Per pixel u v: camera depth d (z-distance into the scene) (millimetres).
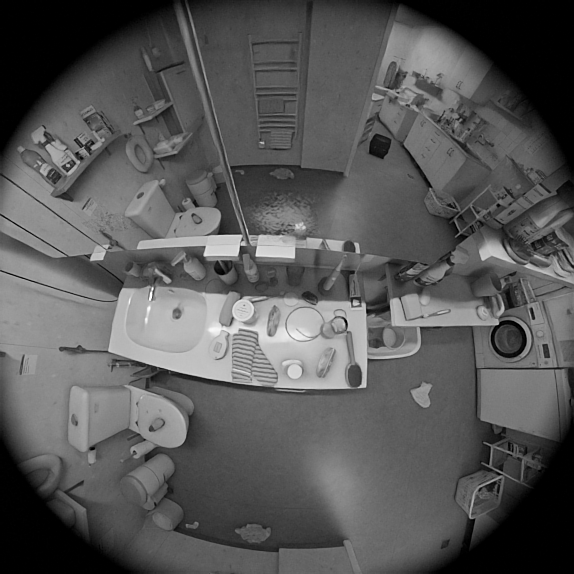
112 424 699
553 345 548
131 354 607
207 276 719
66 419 494
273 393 1332
